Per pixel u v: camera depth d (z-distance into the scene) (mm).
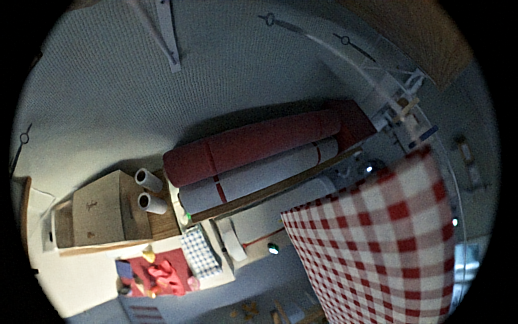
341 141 436
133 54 109
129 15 53
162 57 145
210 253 706
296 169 378
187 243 707
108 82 114
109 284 344
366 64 308
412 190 53
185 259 687
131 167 332
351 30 179
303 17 151
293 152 377
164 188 394
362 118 437
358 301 103
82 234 153
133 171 353
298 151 380
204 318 990
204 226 802
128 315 633
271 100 373
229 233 719
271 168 351
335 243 147
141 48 110
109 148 222
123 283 463
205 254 697
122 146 249
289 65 271
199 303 1100
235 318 1058
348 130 385
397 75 406
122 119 194
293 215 264
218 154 275
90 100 108
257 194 408
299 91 374
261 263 1471
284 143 324
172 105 247
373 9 53
